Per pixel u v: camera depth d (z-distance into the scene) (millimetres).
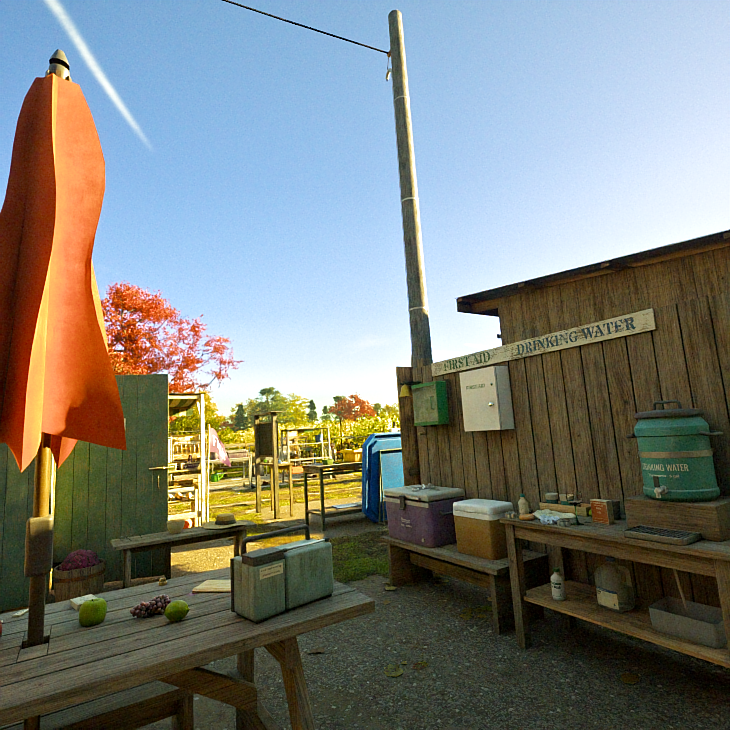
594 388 2818
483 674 2368
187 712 1609
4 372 1295
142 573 4411
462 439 3776
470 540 3158
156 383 4714
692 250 3396
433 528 3414
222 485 13702
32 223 1385
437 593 3577
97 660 1152
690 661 2370
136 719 1601
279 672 2516
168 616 1354
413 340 5037
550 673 2338
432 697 2192
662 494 2148
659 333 2508
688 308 2391
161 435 4649
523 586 2671
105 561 3929
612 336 2713
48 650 1222
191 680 1383
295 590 1405
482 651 2610
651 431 2197
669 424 2149
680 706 2010
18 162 1414
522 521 2619
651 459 2203
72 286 1392
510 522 2691
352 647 2758
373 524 6440
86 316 1386
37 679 1068
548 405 3091
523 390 3269
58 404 1301
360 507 6672
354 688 2309
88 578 3718
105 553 4353
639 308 3634
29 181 1420
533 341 3186
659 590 2475
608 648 2556
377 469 6435
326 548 1507
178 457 15467
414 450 4964
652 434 2193
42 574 1294
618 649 2538
